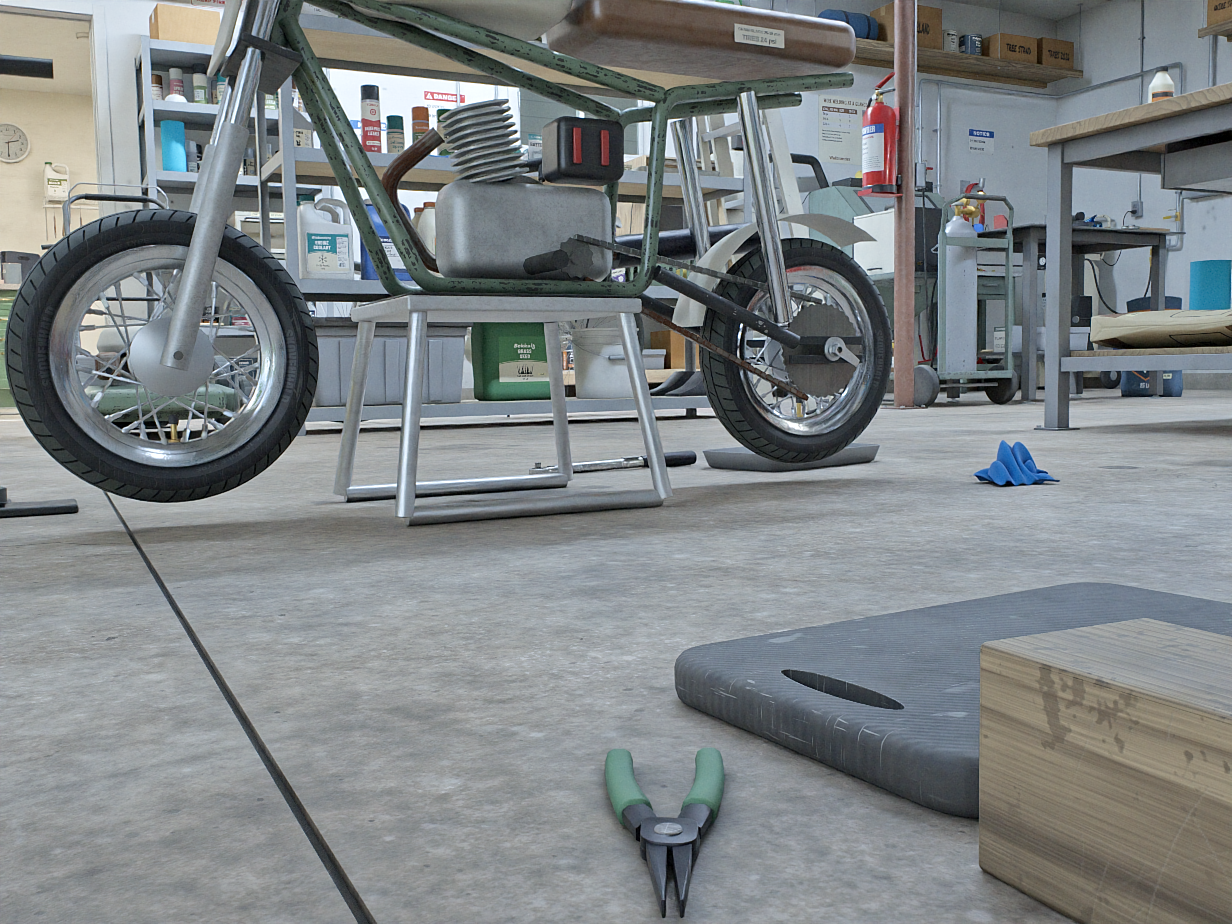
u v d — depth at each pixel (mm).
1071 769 391
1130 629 444
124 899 425
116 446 1432
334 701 679
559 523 1464
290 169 3700
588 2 1629
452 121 1606
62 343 1398
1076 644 422
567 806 508
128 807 517
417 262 1533
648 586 1024
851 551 1199
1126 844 371
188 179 5682
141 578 1113
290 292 1508
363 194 6524
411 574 1108
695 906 411
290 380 1516
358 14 1577
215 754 587
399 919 406
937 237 5612
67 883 440
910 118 5068
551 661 764
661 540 1301
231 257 1473
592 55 1740
